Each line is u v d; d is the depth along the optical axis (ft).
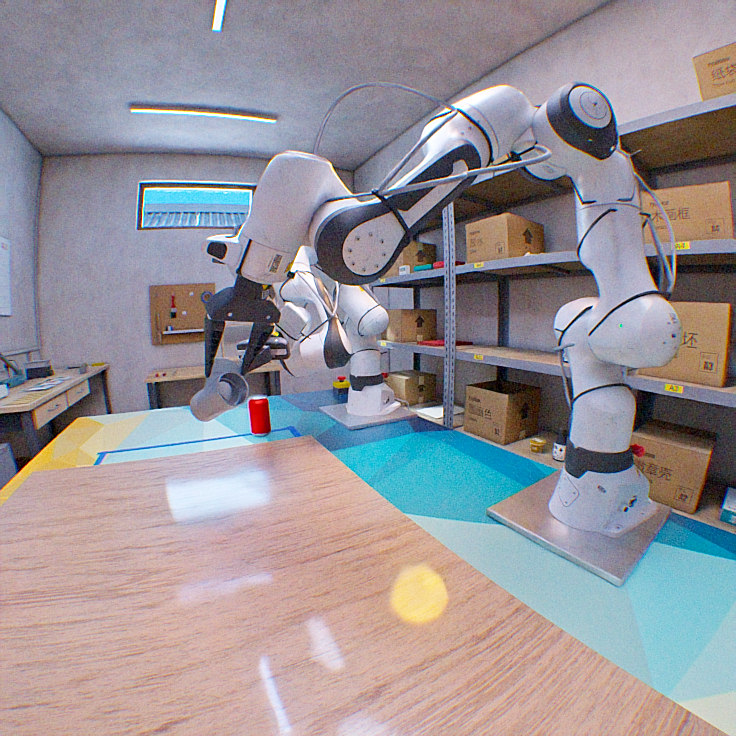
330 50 4.992
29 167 5.722
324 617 1.144
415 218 1.240
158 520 1.712
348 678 0.862
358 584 1.345
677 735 0.454
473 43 4.654
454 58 5.168
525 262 4.256
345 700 0.777
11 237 5.447
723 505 2.403
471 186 5.202
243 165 9.548
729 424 2.968
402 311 7.424
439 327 8.289
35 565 1.096
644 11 2.632
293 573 1.404
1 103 3.793
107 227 7.835
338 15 4.053
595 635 0.910
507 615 1.097
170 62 4.555
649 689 0.625
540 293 5.628
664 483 2.900
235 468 2.529
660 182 3.381
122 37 3.543
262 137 8.386
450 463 2.653
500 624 1.056
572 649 0.870
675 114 2.114
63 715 0.515
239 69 5.245
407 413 3.950
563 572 1.296
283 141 8.784
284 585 1.319
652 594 1.020
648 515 1.498
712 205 2.189
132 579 1.198
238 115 6.904
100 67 4.061
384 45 4.885
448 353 5.899
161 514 1.779
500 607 1.146
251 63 5.119
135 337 8.796
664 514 1.499
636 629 0.878
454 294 5.604
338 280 1.314
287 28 4.268
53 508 1.606
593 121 1.059
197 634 0.979
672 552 1.232
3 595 0.855
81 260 7.600
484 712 0.702
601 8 3.134
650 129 2.548
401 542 1.657
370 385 3.870
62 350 7.662
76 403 8.040
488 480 2.320
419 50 5.002
